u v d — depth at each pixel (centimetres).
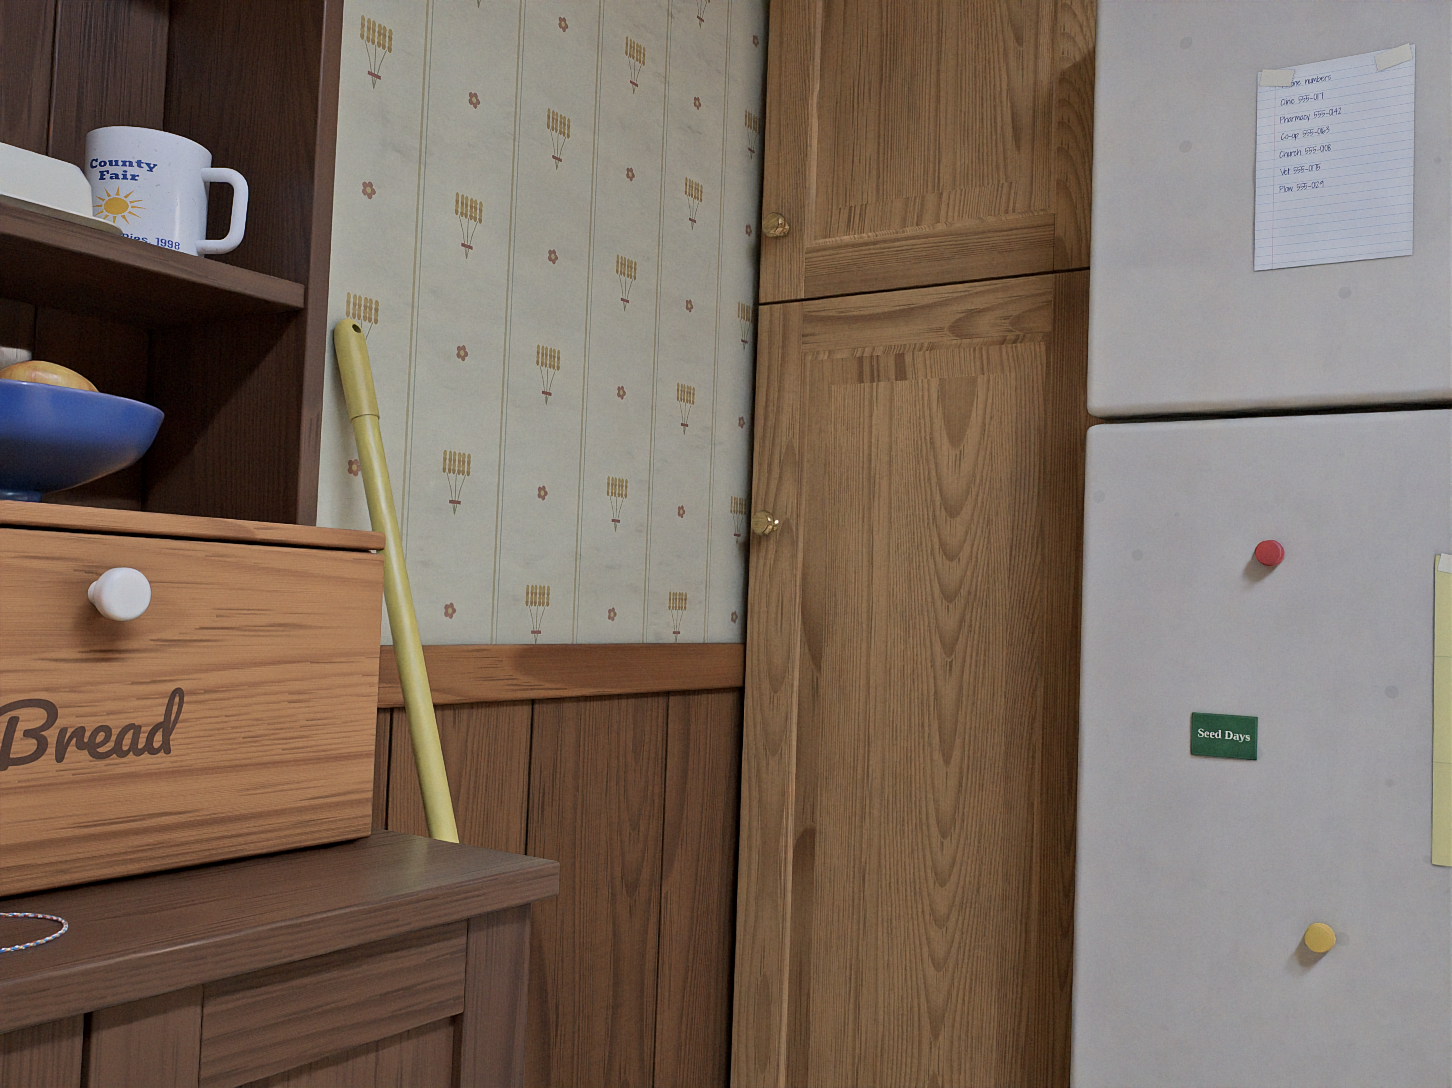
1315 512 126.9
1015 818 156.4
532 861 81.0
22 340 95.2
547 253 147.2
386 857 80.6
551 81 147.6
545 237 146.9
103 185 89.8
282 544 81.4
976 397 162.1
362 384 120.1
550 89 147.4
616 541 157.7
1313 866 125.1
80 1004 55.8
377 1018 71.0
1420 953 119.7
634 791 160.8
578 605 151.9
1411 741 121.2
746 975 175.0
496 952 78.5
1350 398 126.0
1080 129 156.7
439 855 81.8
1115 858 135.3
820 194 176.9
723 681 174.8
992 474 160.3
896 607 166.3
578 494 151.8
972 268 163.3
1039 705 155.4
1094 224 140.8
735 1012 175.5
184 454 100.6
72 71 98.2
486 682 137.7
